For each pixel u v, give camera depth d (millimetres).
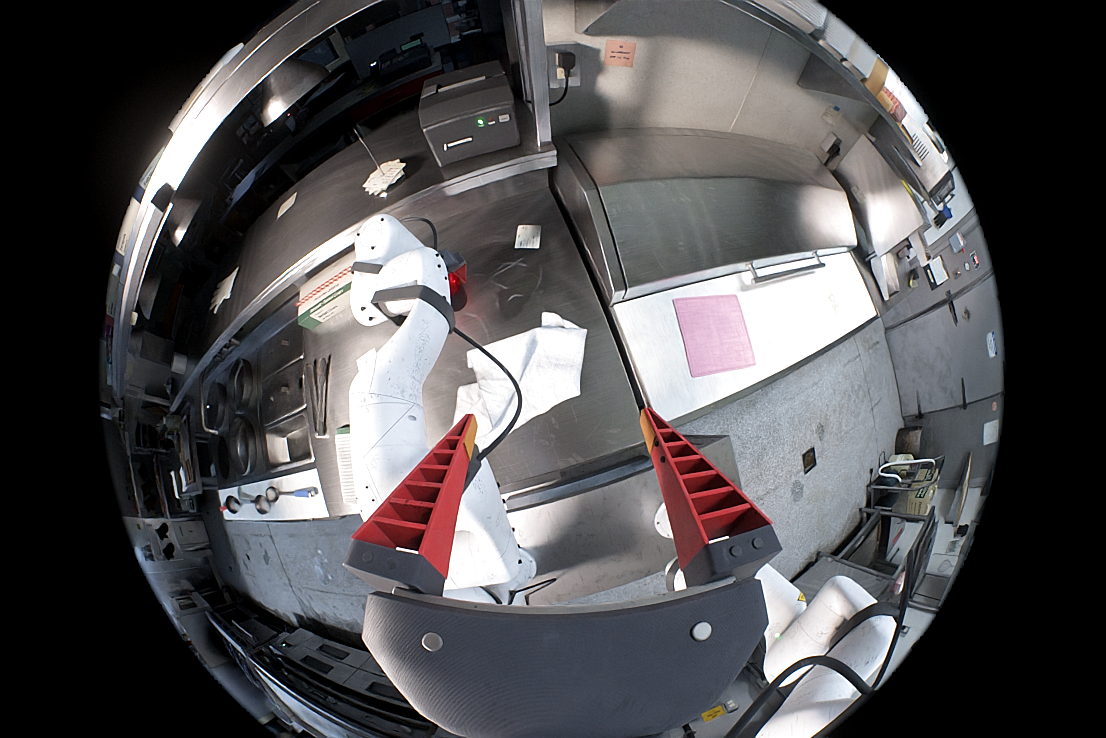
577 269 665
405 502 97
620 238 552
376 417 231
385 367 252
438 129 330
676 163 530
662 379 606
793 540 1248
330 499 579
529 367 616
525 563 649
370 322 326
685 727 566
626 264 569
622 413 596
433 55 1205
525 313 649
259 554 1327
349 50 915
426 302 278
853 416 1373
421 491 108
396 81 1098
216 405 659
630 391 604
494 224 705
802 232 576
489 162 416
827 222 570
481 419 600
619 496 710
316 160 1389
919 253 305
